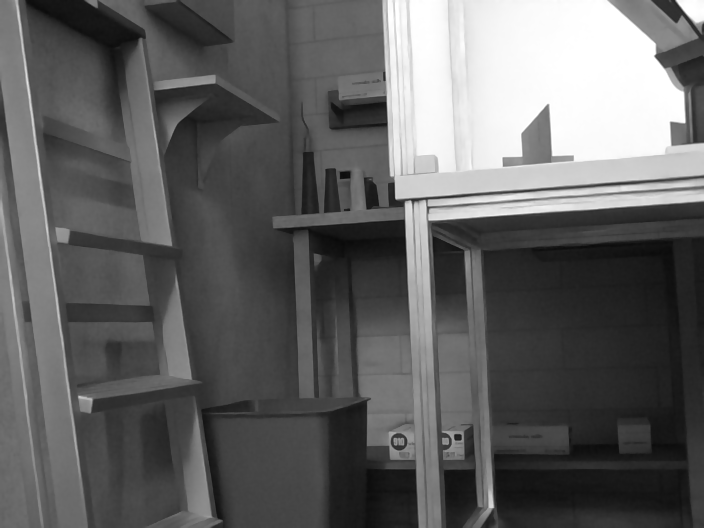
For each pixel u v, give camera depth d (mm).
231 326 2312
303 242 2353
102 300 1728
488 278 2683
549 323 2631
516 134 1930
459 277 2705
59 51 1639
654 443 2538
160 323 1751
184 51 2142
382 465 2307
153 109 1763
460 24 1946
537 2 1936
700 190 1275
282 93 2798
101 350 1714
